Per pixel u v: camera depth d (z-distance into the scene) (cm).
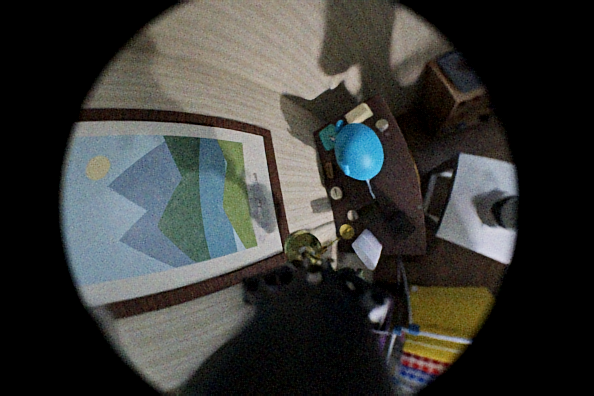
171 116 18.1
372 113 36.6
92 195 7.4
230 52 24.3
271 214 34.3
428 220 45.7
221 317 19.9
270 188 35.6
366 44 22.9
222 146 27.6
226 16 12.1
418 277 69.3
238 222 27.6
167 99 18.2
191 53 19.2
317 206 51.5
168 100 18.4
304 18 16.1
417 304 35.6
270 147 37.2
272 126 42.6
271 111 43.9
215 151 26.2
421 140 63.0
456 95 17.6
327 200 58.0
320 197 54.3
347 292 9.8
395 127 31.5
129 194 12.7
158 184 16.9
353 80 42.9
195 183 22.3
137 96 12.6
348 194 51.3
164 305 12.4
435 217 55.3
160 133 17.2
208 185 24.2
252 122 36.5
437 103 31.8
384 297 6.0
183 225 19.4
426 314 27.7
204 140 24.4
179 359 10.0
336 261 55.1
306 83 45.7
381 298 6.0
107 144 9.1
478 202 17.9
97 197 8.1
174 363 8.9
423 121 57.5
